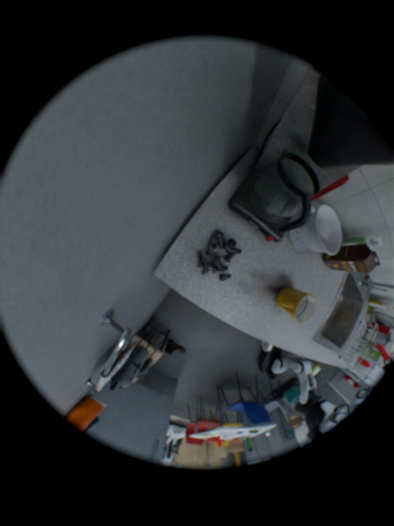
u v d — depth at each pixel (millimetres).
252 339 1148
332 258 242
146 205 137
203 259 290
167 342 1085
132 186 96
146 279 320
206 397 1095
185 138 102
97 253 101
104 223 91
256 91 84
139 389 717
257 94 93
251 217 260
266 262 289
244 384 1107
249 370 1122
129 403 473
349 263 183
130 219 126
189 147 121
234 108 104
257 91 85
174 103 52
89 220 72
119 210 100
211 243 279
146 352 662
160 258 330
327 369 1061
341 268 230
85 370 143
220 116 105
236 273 288
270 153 191
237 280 288
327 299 282
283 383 1087
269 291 286
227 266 280
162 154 97
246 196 260
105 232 98
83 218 65
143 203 129
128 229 133
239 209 262
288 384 989
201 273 280
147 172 100
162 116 58
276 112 144
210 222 294
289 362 720
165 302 1173
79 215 59
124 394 548
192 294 287
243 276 288
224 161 257
